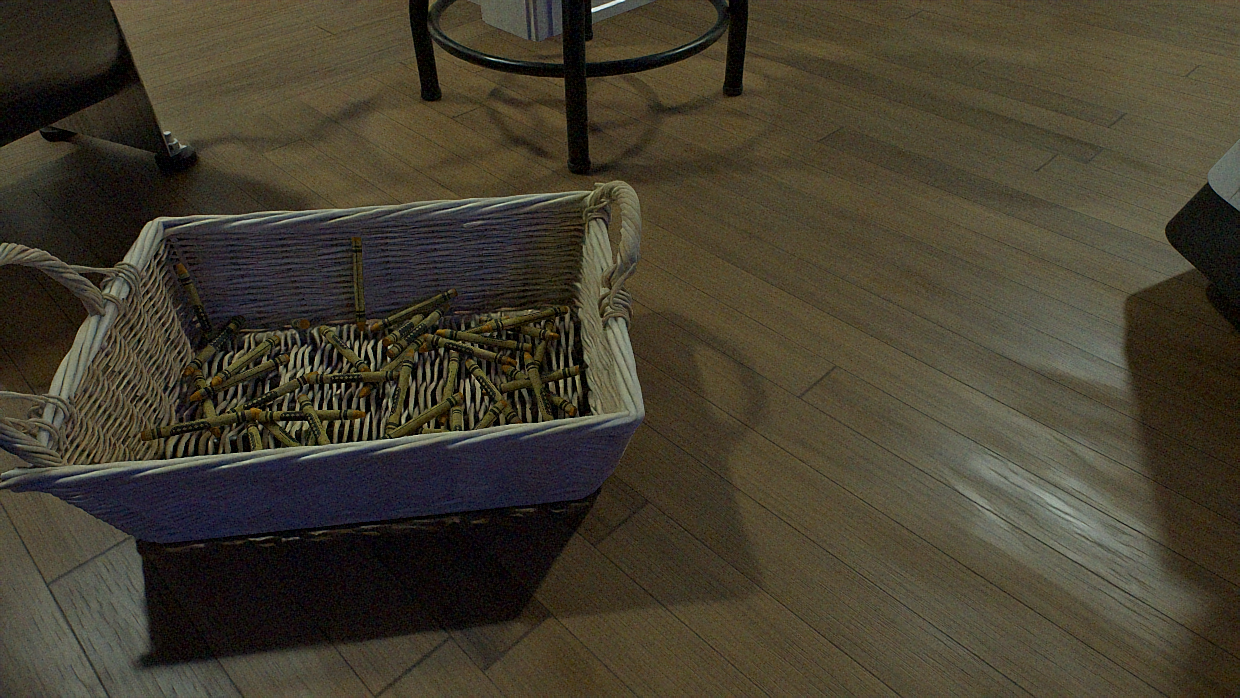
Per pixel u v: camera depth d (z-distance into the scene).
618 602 0.572
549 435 0.536
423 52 1.140
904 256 0.881
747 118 1.132
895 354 0.764
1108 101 1.156
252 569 0.596
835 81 1.219
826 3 1.468
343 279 0.764
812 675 0.532
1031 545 0.605
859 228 0.923
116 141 1.050
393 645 0.550
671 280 0.854
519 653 0.545
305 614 0.569
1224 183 0.739
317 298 0.772
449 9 1.463
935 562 0.595
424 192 0.992
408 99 1.188
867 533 0.614
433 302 0.759
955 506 0.632
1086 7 1.432
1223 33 1.333
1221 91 1.174
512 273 0.784
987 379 0.737
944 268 0.864
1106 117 1.119
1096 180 0.995
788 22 1.401
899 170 1.020
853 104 1.161
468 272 0.772
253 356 0.713
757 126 1.114
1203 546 0.604
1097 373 0.742
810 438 0.686
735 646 0.547
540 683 0.529
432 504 0.606
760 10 1.446
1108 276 0.850
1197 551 0.600
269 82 1.236
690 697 0.522
